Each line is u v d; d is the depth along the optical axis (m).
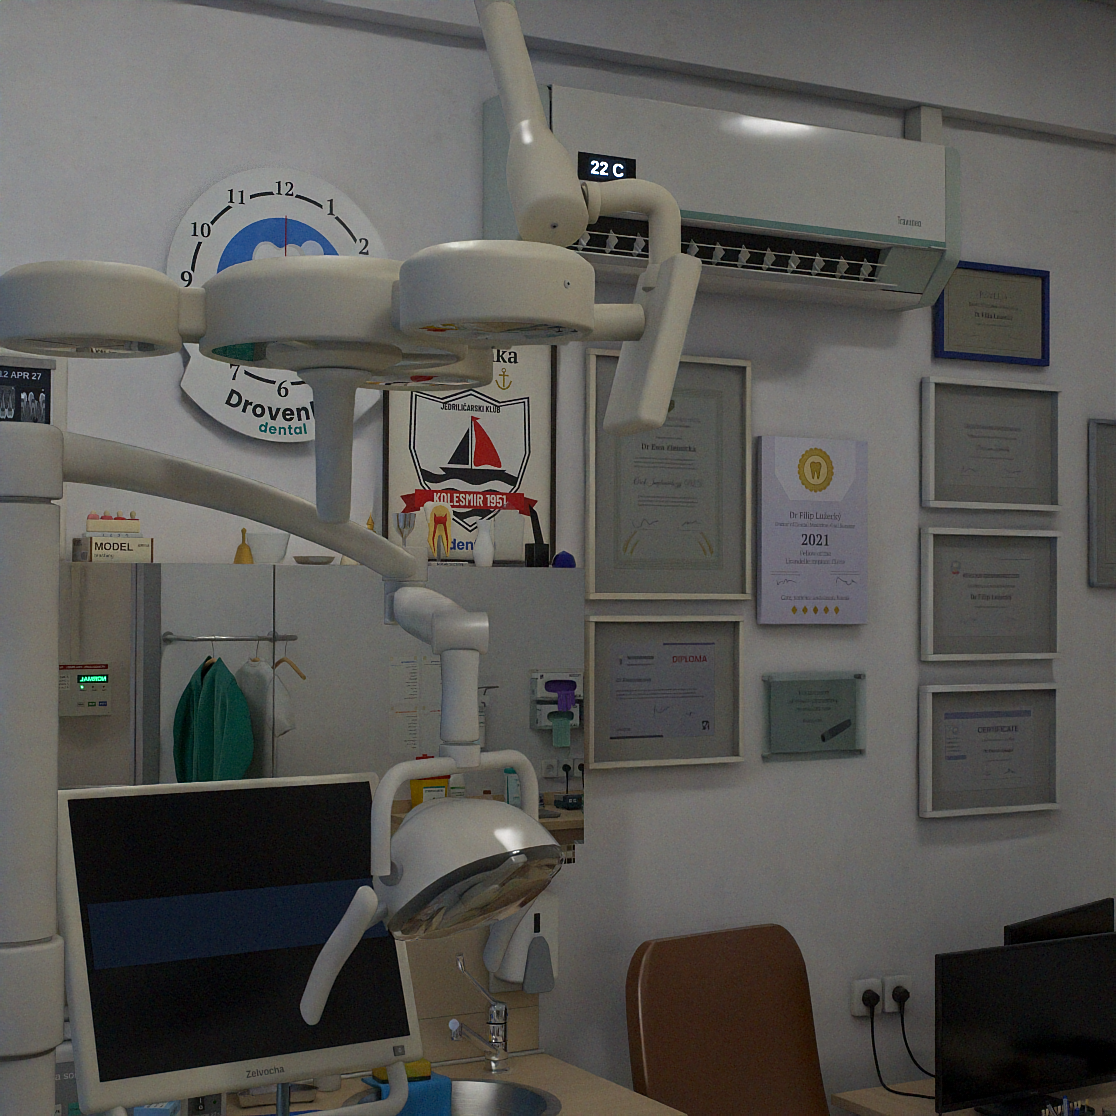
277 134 3.812
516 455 4.050
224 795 2.179
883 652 4.545
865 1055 4.496
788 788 4.400
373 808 1.804
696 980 3.971
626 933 4.178
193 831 2.143
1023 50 4.694
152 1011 2.044
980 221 4.721
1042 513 4.804
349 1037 2.162
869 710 4.521
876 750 4.529
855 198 4.256
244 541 3.596
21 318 1.722
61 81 3.600
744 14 4.282
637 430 1.922
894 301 4.436
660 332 1.876
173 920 2.092
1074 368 4.867
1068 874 4.825
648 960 3.912
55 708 1.644
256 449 3.777
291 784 2.232
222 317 1.766
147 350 1.840
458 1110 3.803
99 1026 2.007
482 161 4.038
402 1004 2.213
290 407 3.783
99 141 3.633
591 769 4.142
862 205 4.266
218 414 3.709
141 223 3.671
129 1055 2.014
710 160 4.066
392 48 3.940
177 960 2.080
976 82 4.617
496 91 4.058
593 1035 4.132
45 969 1.617
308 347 1.780
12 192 3.550
